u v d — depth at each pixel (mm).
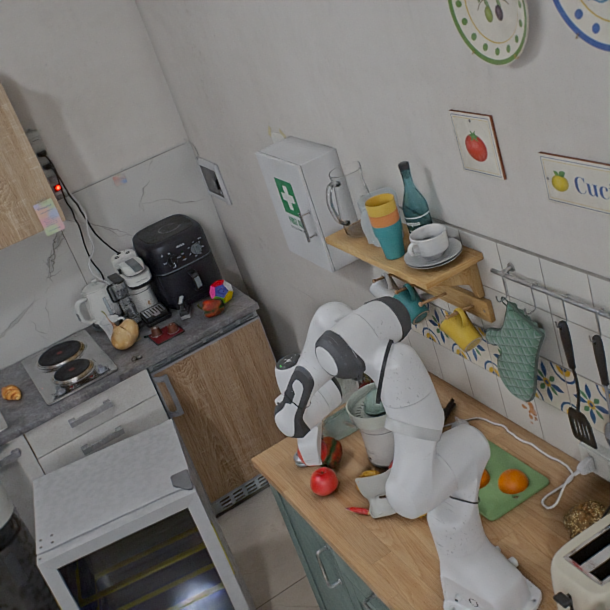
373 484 2481
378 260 2425
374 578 2232
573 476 2324
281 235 3565
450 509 1993
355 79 2462
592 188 1817
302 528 2753
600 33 1596
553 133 1856
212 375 3754
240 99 3263
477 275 2348
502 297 2195
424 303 2498
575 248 1971
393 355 1849
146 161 3958
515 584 2007
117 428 3610
